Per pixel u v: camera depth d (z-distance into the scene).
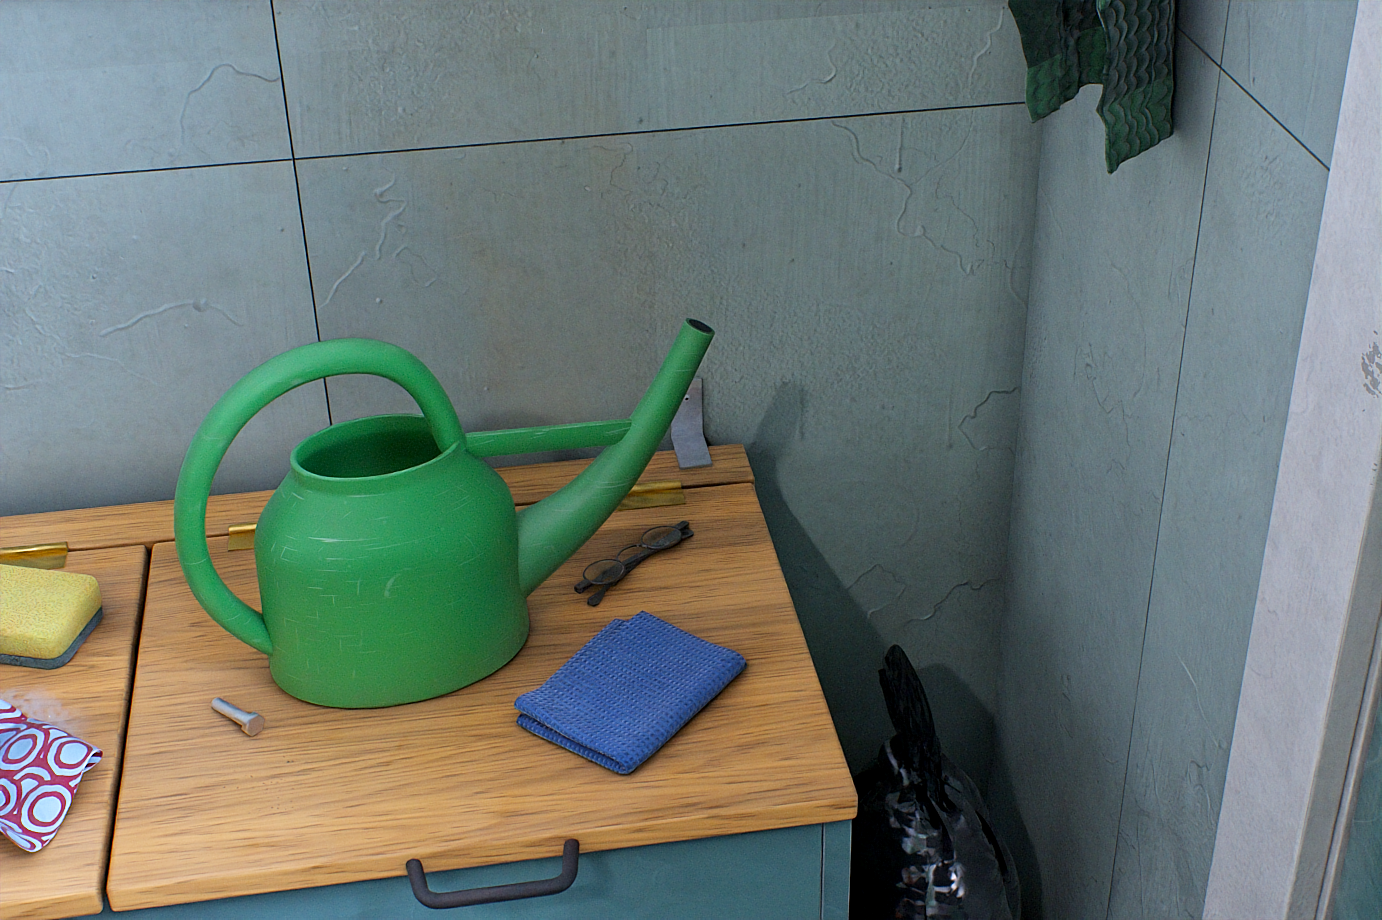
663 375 1.200
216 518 1.378
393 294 1.361
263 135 1.284
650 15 1.284
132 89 1.253
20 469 1.387
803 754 1.157
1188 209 1.126
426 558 1.150
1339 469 0.923
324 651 1.172
